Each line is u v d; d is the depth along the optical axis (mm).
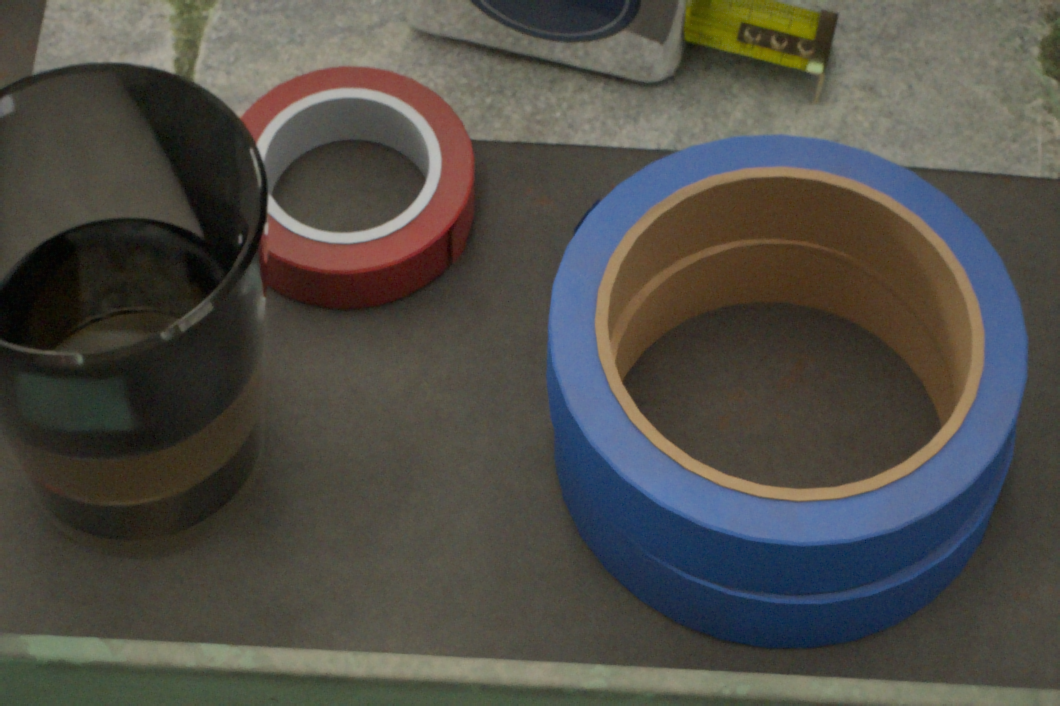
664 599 548
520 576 560
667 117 606
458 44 615
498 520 565
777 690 451
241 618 557
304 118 590
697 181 541
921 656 552
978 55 614
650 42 589
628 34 589
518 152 603
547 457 571
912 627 555
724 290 580
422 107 587
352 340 583
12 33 620
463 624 556
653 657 552
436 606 557
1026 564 560
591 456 521
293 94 588
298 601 558
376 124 596
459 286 589
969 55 614
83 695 468
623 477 514
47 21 620
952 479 513
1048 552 561
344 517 566
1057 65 613
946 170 601
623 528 533
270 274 582
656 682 452
